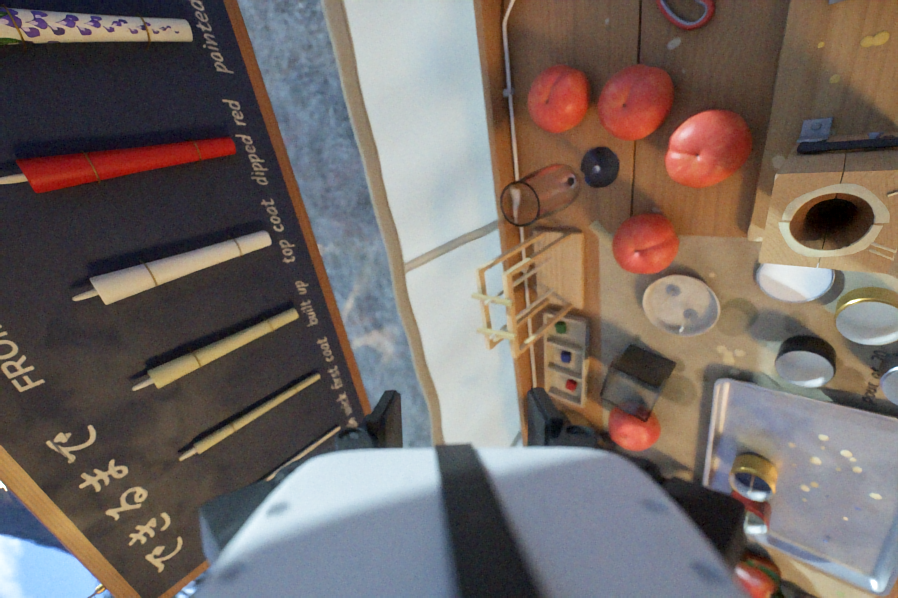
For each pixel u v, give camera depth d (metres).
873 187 0.256
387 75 0.559
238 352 0.441
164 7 0.340
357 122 0.540
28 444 0.328
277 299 0.463
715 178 0.422
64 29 0.285
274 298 0.460
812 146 0.319
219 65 0.377
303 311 0.490
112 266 0.347
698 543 0.071
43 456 0.337
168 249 0.375
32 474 0.334
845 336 0.424
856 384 0.467
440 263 0.720
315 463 0.107
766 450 0.573
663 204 0.526
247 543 0.075
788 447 0.550
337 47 0.498
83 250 0.331
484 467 0.098
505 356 0.920
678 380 0.621
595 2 0.480
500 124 0.604
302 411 0.516
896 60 0.336
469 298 0.805
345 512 0.080
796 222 0.294
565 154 0.588
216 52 0.373
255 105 0.406
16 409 0.319
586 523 0.074
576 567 0.063
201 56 0.365
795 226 0.295
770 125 0.408
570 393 0.788
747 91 0.422
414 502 0.082
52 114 0.303
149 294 0.370
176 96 0.357
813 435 0.522
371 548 0.068
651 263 0.500
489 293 0.849
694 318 0.558
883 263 0.268
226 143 0.375
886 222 0.258
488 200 0.774
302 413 0.516
